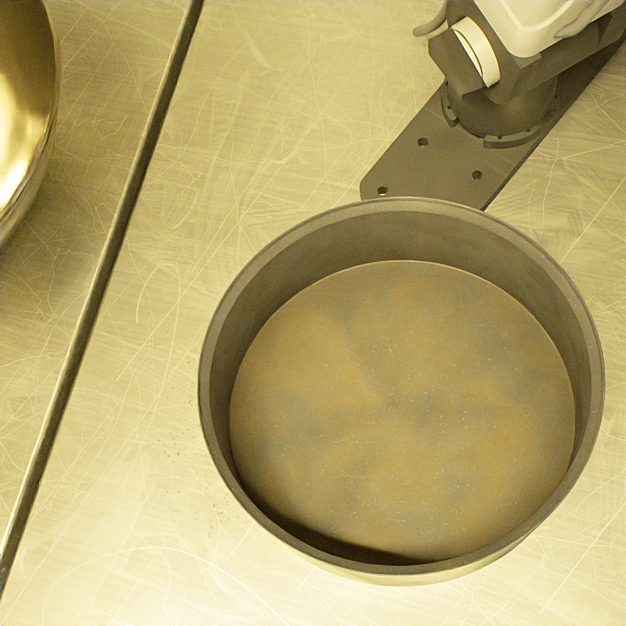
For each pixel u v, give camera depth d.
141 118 0.779
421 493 0.668
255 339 0.715
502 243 0.637
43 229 0.771
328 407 0.693
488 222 0.633
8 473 0.726
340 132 0.745
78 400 0.730
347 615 0.659
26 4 0.726
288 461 0.689
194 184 0.757
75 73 0.800
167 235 0.750
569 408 0.664
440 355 0.688
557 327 0.654
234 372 0.704
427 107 0.726
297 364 0.705
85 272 0.755
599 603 0.633
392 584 0.647
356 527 0.670
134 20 0.802
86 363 0.737
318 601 0.664
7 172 0.774
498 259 0.659
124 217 0.770
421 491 0.668
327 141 0.746
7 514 0.719
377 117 0.743
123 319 0.740
